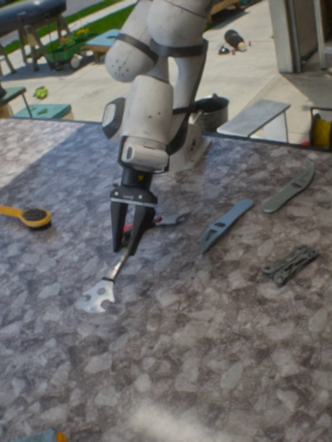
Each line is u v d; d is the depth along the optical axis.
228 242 0.924
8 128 1.840
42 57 7.112
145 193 0.789
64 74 5.693
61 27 6.366
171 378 0.693
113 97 4.394
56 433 0.635
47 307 0.888
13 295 0.941
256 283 0.815
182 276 0.875
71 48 5.547
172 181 1.163
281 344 0.696
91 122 1.642
